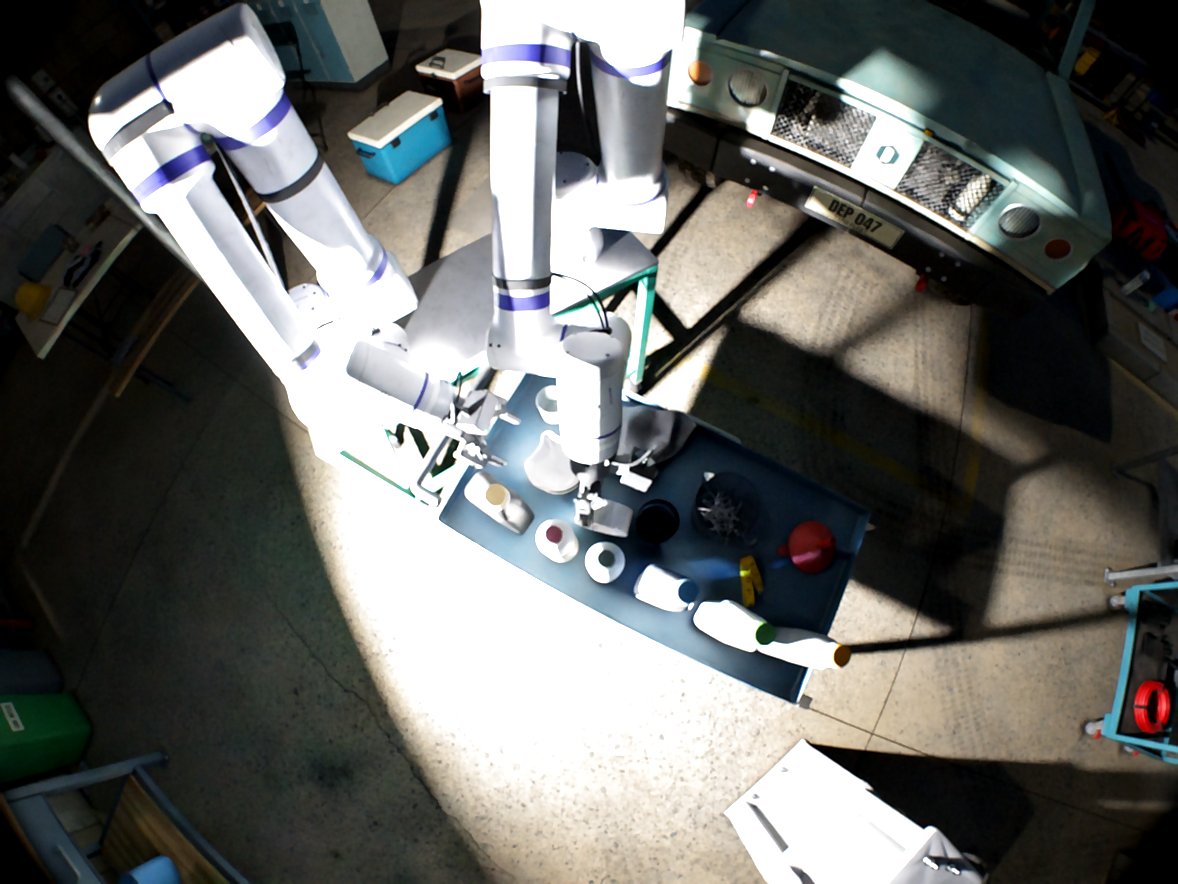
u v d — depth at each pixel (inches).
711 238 90.08
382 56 120.09
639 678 63.67
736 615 27.93
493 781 58.81
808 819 44.68
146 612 67.60
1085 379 76.77
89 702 60.55
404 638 66.52
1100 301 78.98
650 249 89.33
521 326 28.81
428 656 65.55
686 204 93.77
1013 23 48.45
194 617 67.45
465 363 44.94
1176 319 75.39
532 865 53.88
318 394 29.56
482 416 28.88
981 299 56.15
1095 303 80.85
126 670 63.40
